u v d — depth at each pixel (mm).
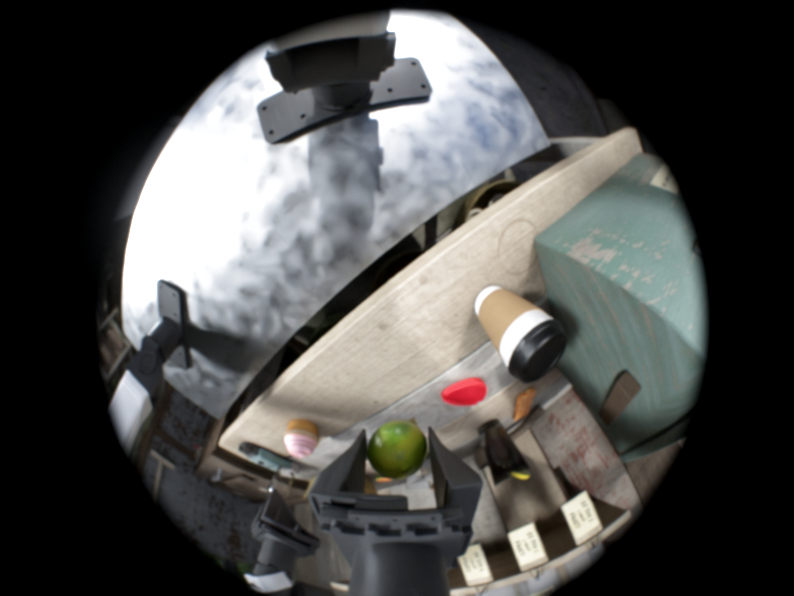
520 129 175
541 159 413
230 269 215
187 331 238
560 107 558
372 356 252
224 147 125
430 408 341
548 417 526
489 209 197
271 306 258
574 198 177
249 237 202
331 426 324
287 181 180
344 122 155
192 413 825
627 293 97
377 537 71
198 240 177
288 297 257
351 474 115
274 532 151
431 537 71
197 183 135
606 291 124
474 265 211
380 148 181
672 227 58
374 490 458
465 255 203
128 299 150
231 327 259
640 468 184
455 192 224
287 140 151
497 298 198
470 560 189
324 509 81
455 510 81
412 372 281
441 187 218
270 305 257
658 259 73
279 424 304
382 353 252
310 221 213
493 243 200
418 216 235
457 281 218
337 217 218
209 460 355
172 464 434
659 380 74
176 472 450
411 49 97
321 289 262
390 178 204
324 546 570
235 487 537
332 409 297
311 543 170
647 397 94
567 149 294
